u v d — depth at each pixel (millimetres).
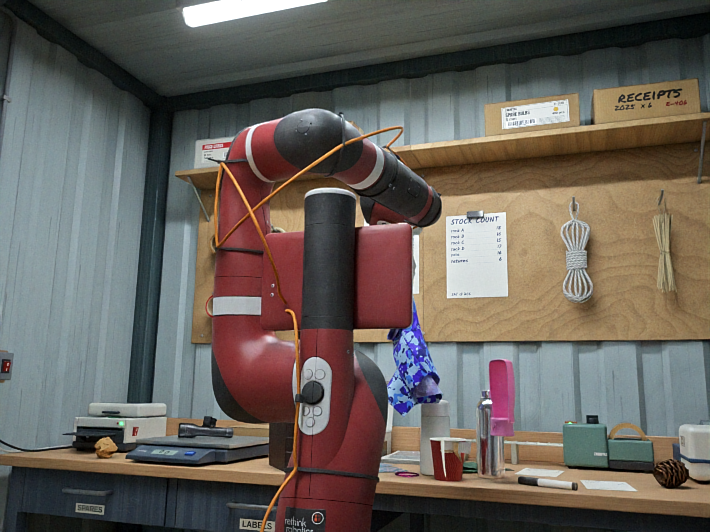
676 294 1998
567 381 2069
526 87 2312
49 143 2211
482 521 2093
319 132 1016
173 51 2432
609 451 1771
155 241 2670
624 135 2023
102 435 1943
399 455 1971
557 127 2039
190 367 2563
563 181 2177
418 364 1569
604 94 2003
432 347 2236
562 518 1396
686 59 2145
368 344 2333
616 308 2048
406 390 1603
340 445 894
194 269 2642
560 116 2041
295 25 2256
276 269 1038
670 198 2055
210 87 2704
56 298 2232
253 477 1610
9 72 2039
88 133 2396
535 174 2214
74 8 2190
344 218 970
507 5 2092
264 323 1031
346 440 900
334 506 864
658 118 1932
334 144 1029
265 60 2513
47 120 2211
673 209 2046
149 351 2600
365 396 947
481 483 1483
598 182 2138
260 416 1033
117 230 2523
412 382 1566
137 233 2665
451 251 2261
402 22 2200
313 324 937
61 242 2265
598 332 2053
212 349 1081
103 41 2358
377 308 963
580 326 2074
